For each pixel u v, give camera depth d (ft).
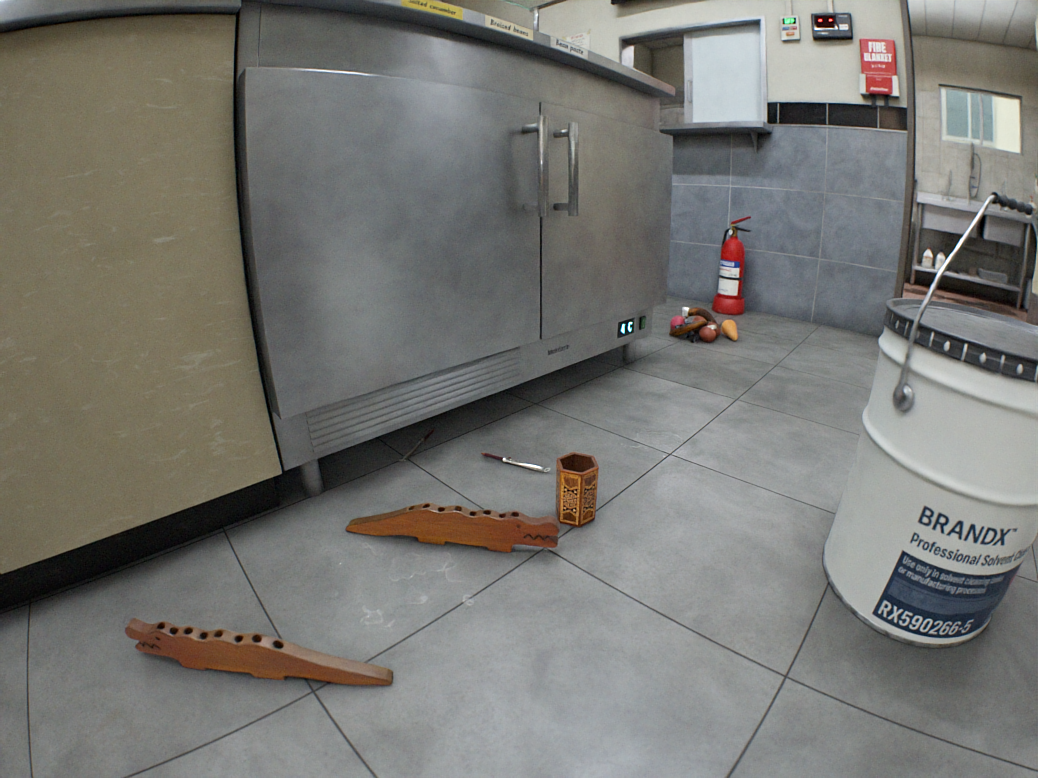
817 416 3.729
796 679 1.471
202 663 1.446
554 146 3.185
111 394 1.673
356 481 2.930
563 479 2.450
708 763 1.207
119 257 1.589
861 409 3.822
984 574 1.256
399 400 2.938
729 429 3.574
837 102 5.685
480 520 2.278
